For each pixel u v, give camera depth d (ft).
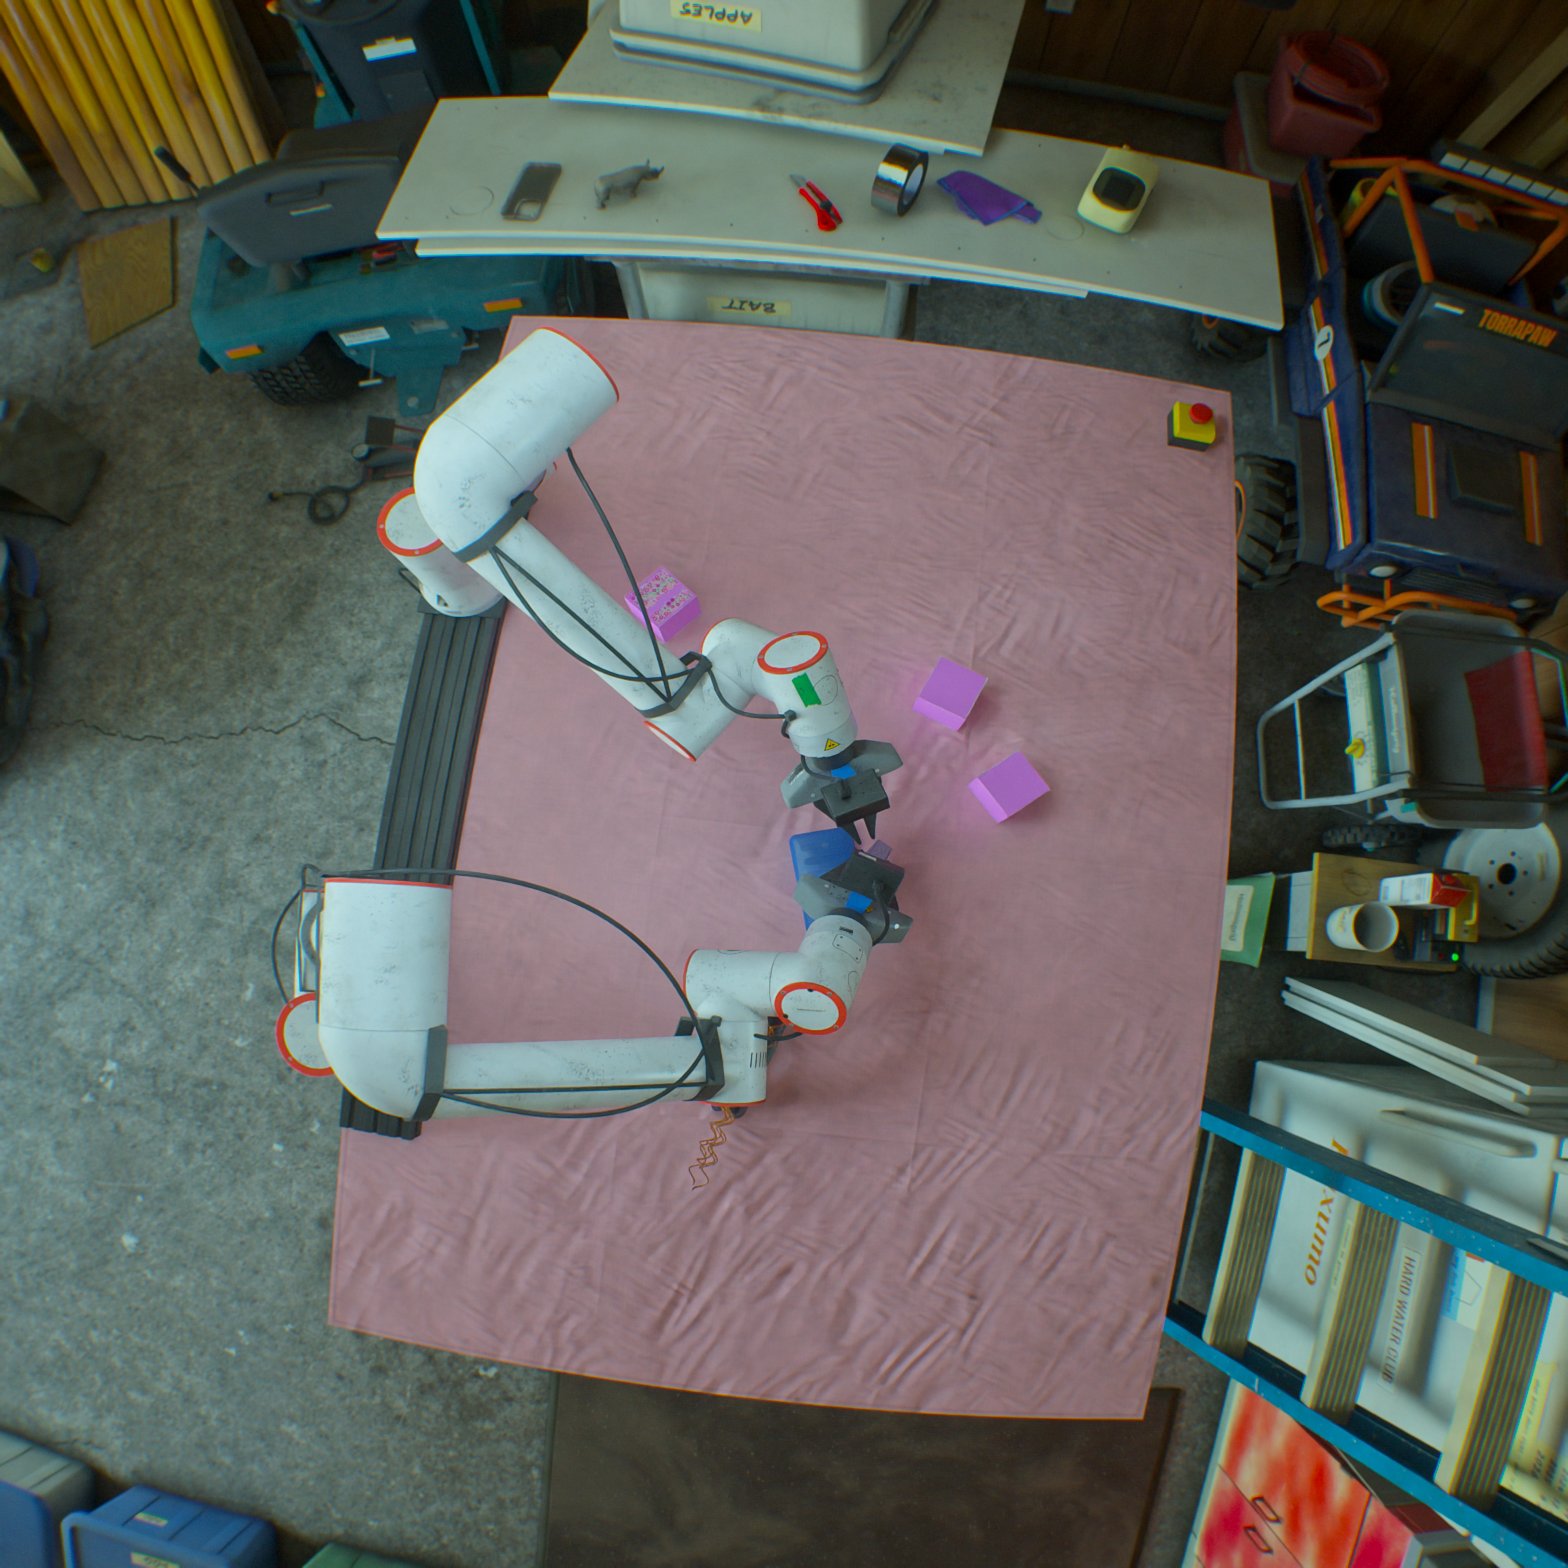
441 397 8.079
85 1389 6.787
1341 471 6.108
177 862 7.480
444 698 4.498
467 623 4.551
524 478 2.824
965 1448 6.787
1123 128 8.596
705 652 3.626
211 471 8.004
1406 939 6.072
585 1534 6.664
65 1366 6.815
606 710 4.622
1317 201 6.319
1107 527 4.760
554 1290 4.231
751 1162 4.324
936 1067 4.386
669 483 4.792
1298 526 6.652
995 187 4.539
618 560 4.732
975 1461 6.768
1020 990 4.434
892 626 4.680
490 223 4.565
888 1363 4.180
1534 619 7.019
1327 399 6.330
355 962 2.463
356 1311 4.203
